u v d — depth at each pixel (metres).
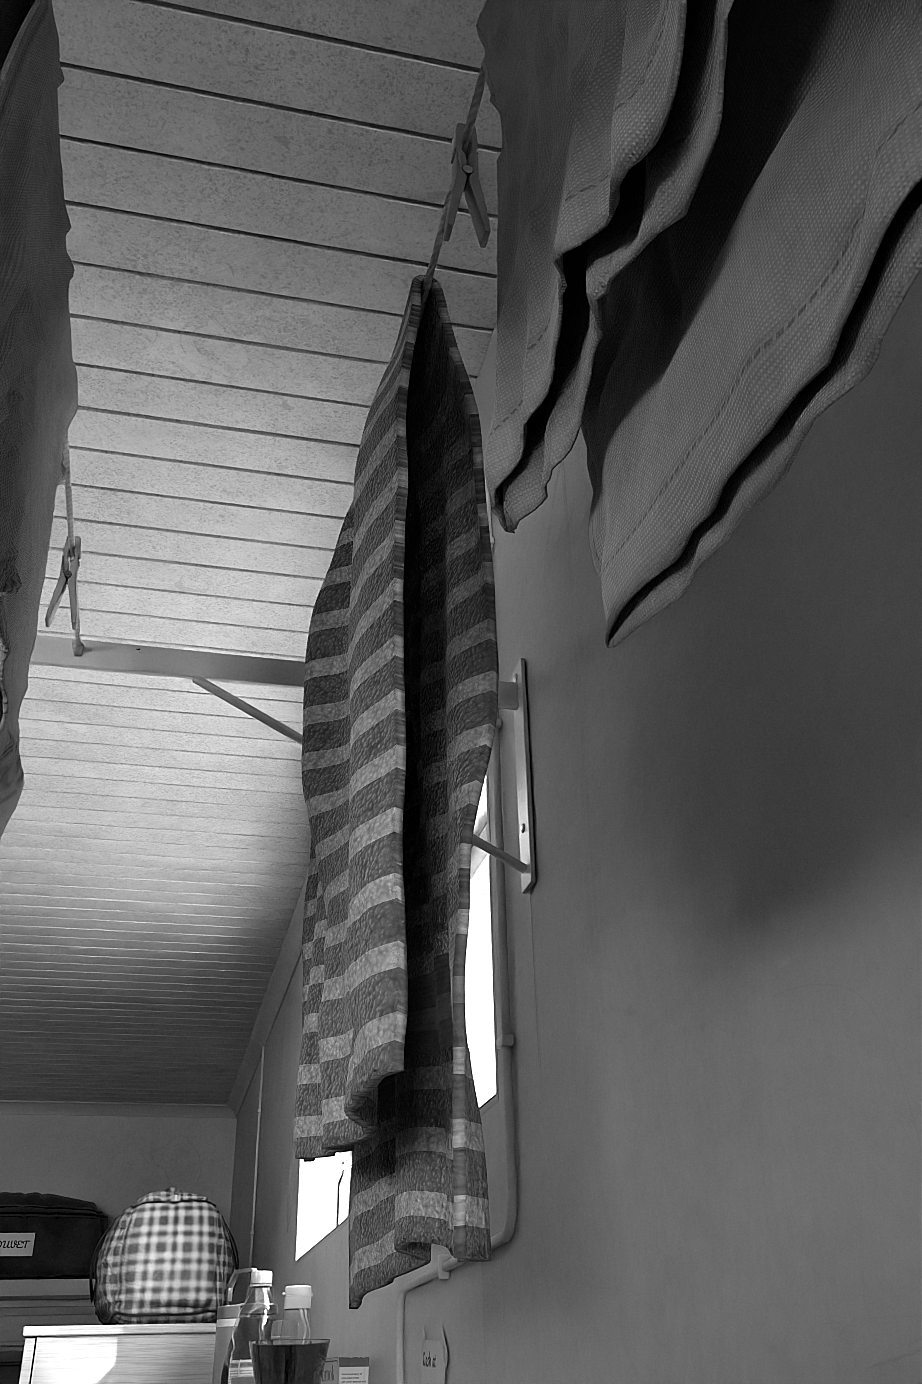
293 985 2.732
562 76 0.357
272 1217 2.691
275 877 2.330
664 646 0.747
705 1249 0.618
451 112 0.947
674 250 0.322
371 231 1.040
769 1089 0.569
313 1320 1.935
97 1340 2.267
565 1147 0.839
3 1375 5.296
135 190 1.001
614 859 0.799
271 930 2.592
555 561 1.000
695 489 0.298
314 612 0.761
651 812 0.743
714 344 0.285
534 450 0.356
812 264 0.245
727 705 0.652
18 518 0.452
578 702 0.905
